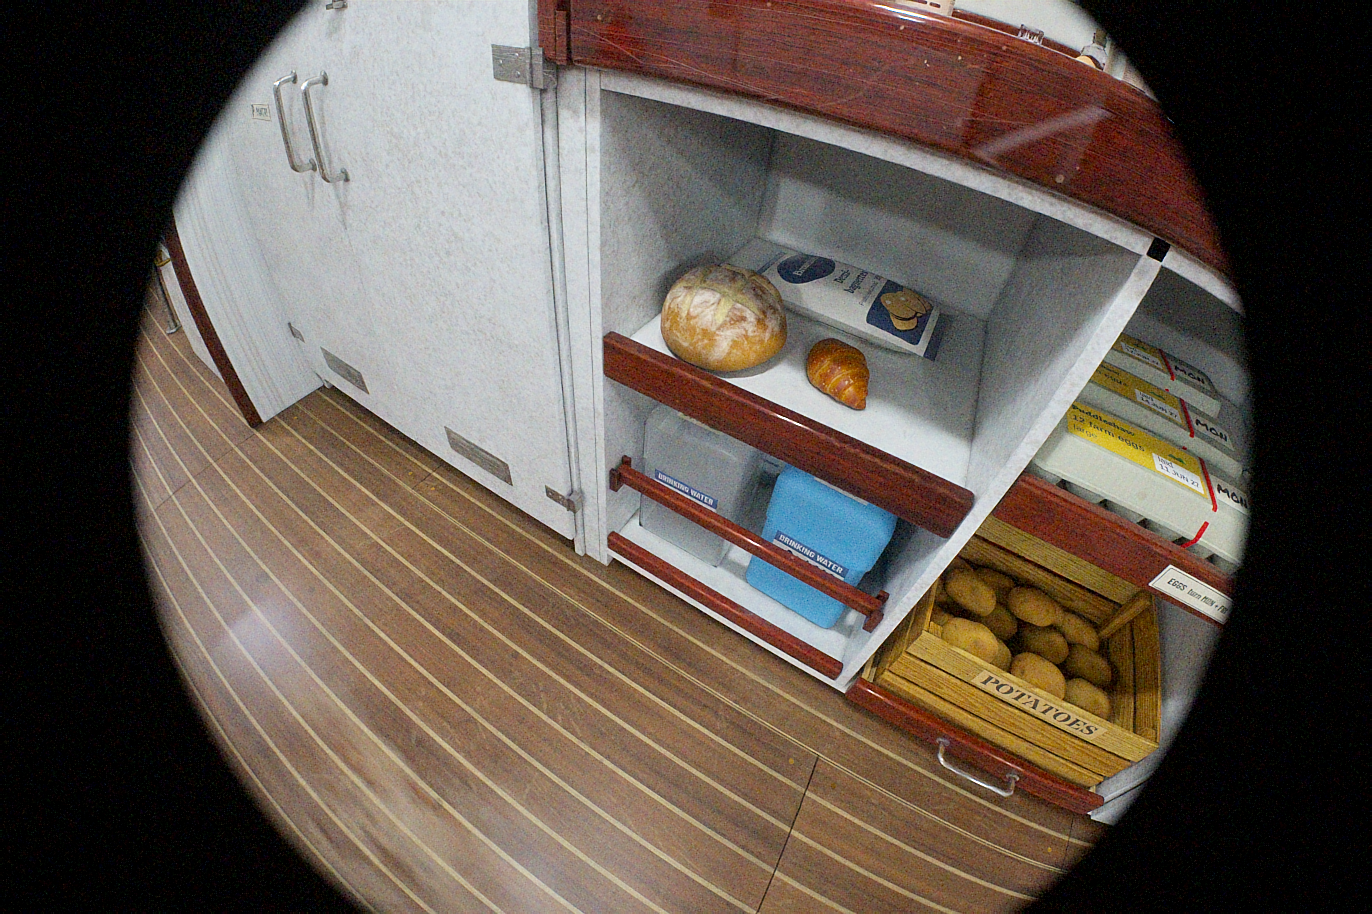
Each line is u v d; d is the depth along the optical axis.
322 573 0.937
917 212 0.852
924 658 0.702
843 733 0.847
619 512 0.972
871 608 0.724
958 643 0.732
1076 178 0.295
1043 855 0.701
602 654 0.905
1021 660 0.719
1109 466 0.450
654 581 0.964
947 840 0.728
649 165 0.590
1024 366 0.535
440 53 0.485
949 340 0.823
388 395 1.052
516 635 0.910
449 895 0.611
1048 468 0.478
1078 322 0.411
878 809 0.761
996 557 0.889
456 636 0.893
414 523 1.051
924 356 0.727
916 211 0.852
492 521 1.080
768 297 0.665
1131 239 0.315
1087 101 0.267
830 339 0.707
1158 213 0.277
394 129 0.585
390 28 0.495
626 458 0.870
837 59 0.329
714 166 0.742
